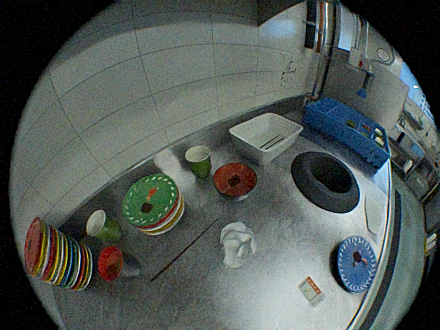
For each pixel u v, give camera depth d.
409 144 1.019
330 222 0.310
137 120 0.276
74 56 0.075
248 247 0.272
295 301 0.212
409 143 1.012
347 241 0.260
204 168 0.381
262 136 0.549
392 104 0.428
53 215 0.198
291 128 0.501
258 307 0.213
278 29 0.301
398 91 0.320
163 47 0.195
